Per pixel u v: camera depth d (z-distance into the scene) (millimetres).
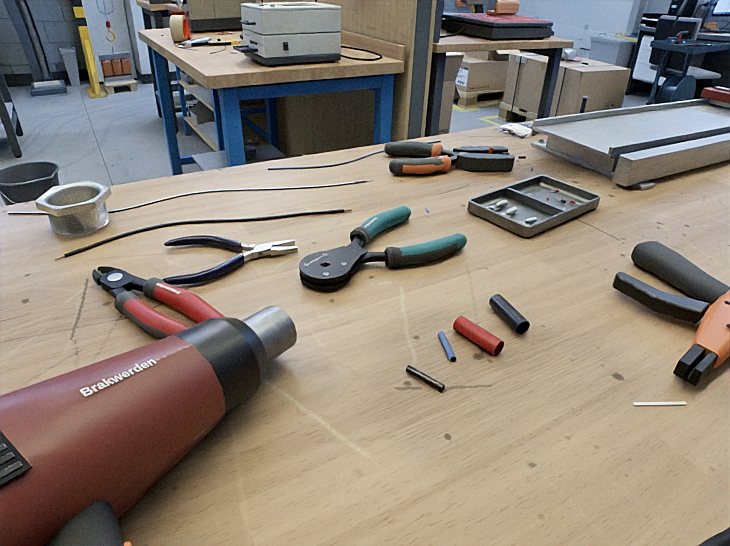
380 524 262
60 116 4121
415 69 1805
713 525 264
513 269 486
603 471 293
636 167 658
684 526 263
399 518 265
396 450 302
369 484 282
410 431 315
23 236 511
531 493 280
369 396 339
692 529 262
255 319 337
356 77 1742
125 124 3925
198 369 275
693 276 443
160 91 2524
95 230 526
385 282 459
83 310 408
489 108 4701
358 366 363
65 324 392
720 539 250
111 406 235
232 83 1505
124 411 237
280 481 282
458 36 2034
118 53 4769
